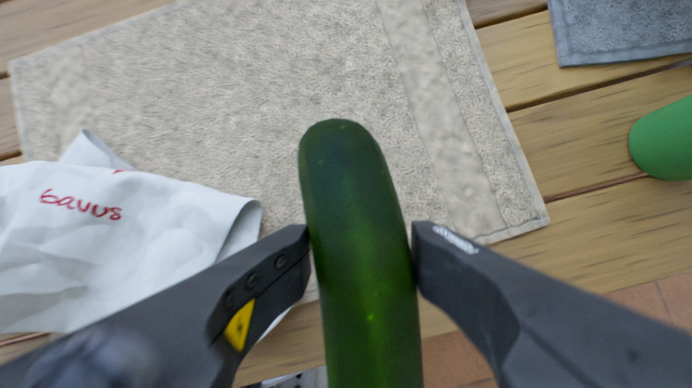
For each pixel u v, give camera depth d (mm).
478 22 215
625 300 860
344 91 209
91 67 224
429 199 196
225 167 206
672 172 177
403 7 215
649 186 193
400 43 212
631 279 186
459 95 204
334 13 218
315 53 215
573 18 207
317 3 220
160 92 217
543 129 202
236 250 180
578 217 192
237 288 70
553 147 199
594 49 203
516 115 204
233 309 68
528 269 68
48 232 173
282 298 91
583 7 207
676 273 185
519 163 196
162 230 184
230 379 64
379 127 204
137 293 178
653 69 206
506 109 209
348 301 88
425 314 190
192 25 224
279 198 202
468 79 205
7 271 165
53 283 180
